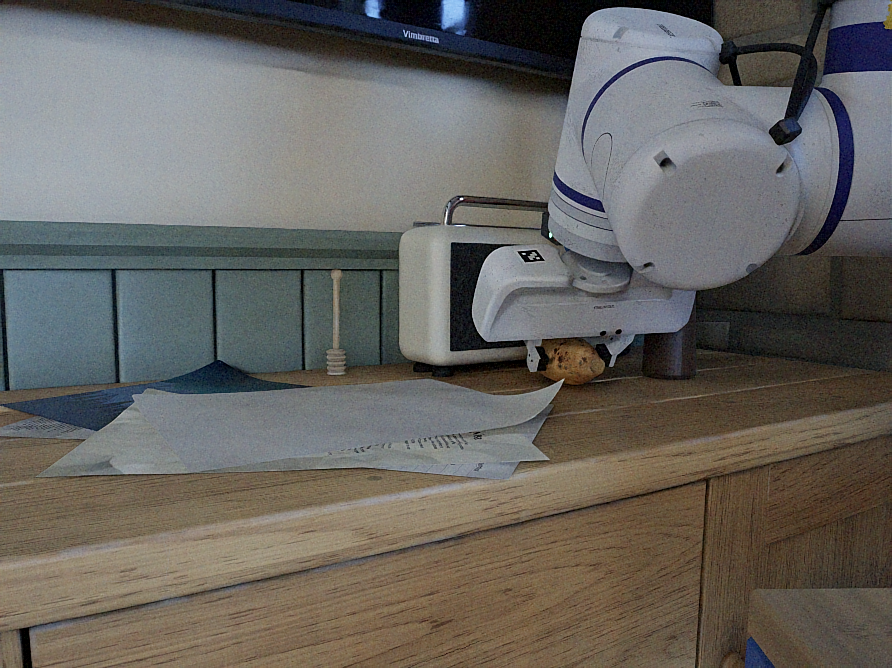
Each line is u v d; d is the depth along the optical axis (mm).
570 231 537
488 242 713
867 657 176
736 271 383
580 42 483
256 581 322
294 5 665
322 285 774
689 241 372
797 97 353
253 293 735
